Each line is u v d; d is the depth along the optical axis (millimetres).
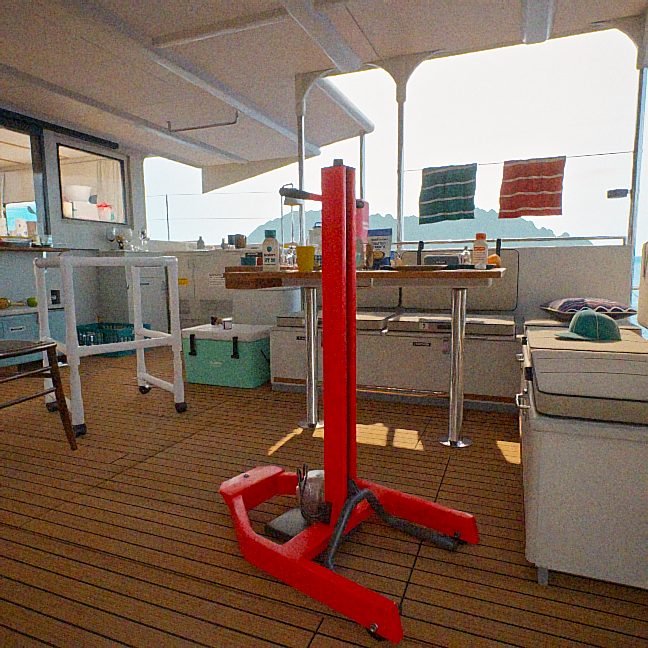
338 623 1011
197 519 1435
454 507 1489
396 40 2728
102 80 3262
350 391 1239
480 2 2341
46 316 2478
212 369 3019
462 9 2404
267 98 3646
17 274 3879
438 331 2497
